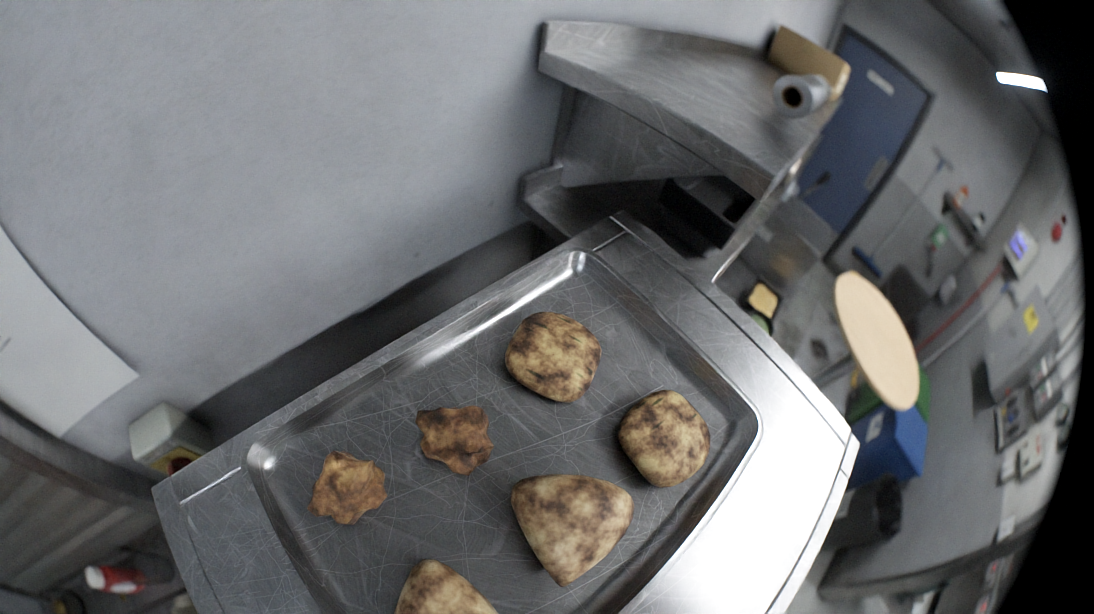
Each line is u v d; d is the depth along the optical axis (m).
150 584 0.388
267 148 0.280
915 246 1.631
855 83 1.579
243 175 0.280
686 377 0.271
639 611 0.167
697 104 0.328
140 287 0.258
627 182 0.644
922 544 0.513
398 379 0.258
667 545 0.186
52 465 0.184
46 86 0.080
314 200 0.358
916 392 0.655
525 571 0.185
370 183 0.393
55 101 0.095
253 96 0.236
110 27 0.100
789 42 0.692
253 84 0.229
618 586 0.176
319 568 0.173
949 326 1.173
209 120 0.221
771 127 0.337
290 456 0.217
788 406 0.256
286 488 0.203
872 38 1.161
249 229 0.323
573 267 0.328
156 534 0.444
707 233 0.497
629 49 0.453
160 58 0.153
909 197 1.541
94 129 0.142
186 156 0.226
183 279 0.296
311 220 0.372
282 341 0.464
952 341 1.042
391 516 0.201
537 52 0.396
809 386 0.268
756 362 0.284
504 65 0.384
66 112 0.110
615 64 0.379
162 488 0.181
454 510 0.207
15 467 0.132
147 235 0.237
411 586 0.152
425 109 0.368
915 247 1.634
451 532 0.199
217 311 0.354
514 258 0.738
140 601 0.347
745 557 0.182
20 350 0.144
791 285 1.085
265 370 0.474
